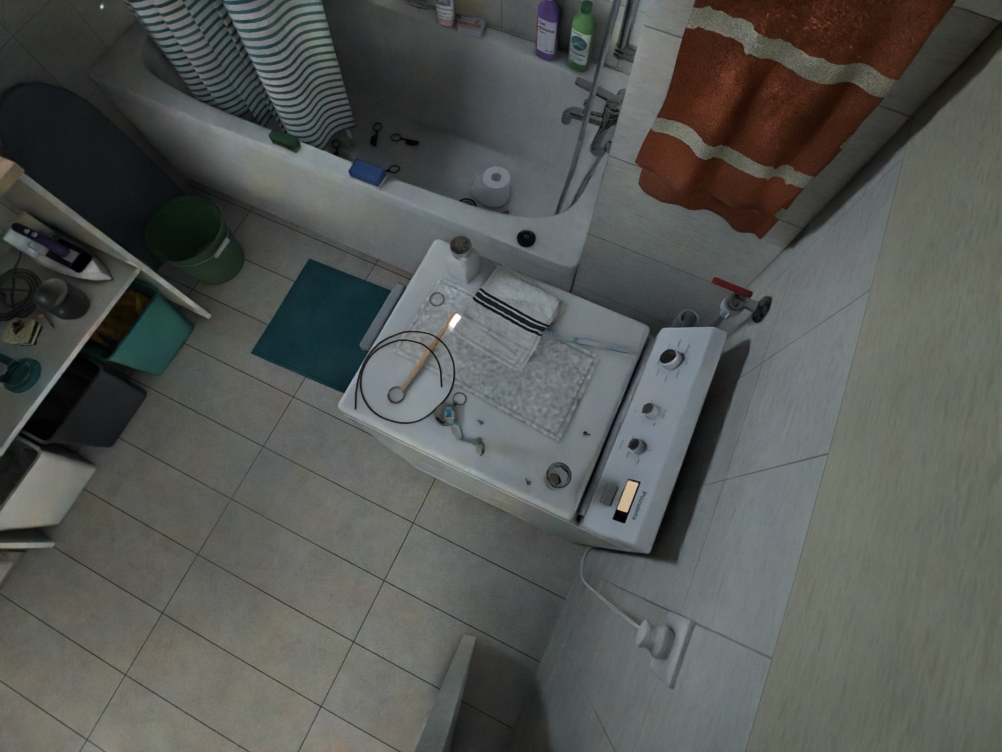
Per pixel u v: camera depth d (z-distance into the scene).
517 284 0.967
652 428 0.840
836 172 0.738
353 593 1.600
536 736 1.156
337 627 1.569
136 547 1.644
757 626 0.480
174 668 1.532
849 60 0.525
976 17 0.506
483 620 1.575
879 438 0.423
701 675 0.543
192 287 1.945
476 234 1.386
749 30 0.549
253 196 1.886
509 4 1.522
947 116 0.538
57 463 1.551
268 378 1.827
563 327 0.953
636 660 0.753
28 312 1.493
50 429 1.623
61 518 1.663
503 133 1.893
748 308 0.887
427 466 1.276
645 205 0.983
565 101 1.640
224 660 1.540
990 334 0.350
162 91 1.535
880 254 0.559
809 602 0.419
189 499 1.693
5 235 1.415
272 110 1.460
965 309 0.386
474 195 1.900
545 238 1.362
